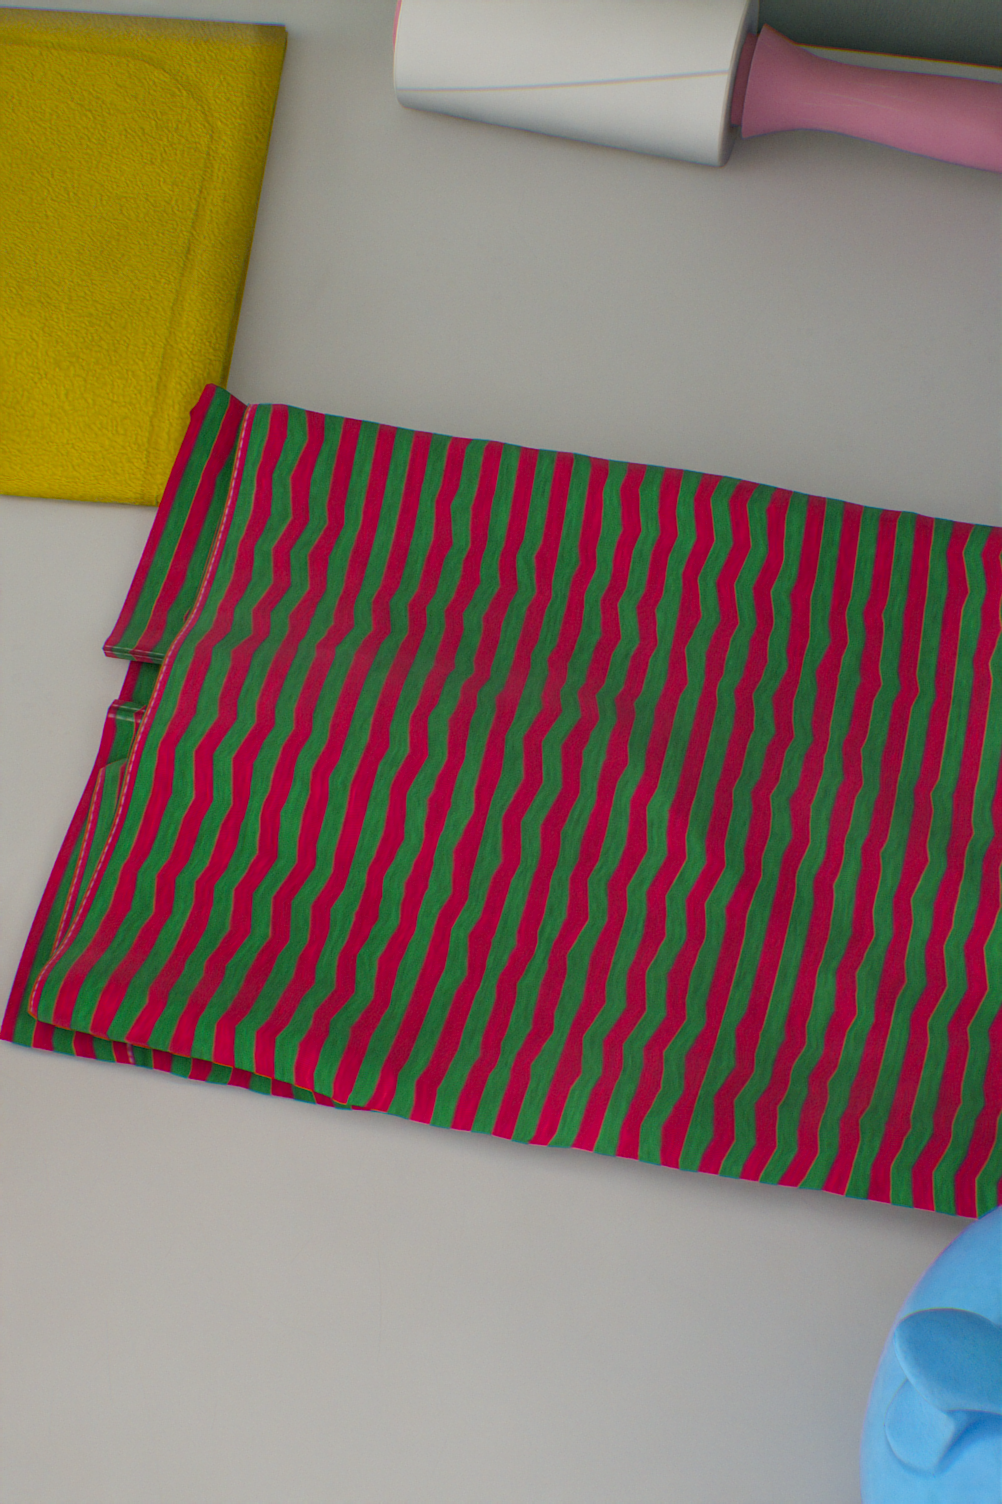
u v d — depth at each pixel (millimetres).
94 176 1009
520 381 971
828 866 851
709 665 895
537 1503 755
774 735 880
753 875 851
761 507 917
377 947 835
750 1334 783
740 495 919
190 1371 773
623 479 922
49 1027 824
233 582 908
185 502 926
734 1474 761
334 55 1056
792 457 956
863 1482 702
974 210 1021
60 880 852
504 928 840
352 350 976
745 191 1023
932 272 1004
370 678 876
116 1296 784
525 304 990
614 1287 790
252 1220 798
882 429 964
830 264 1005
